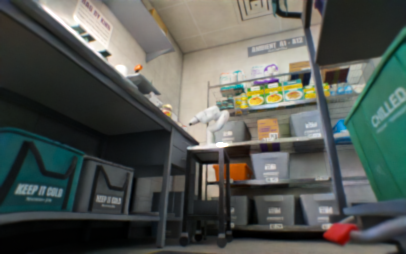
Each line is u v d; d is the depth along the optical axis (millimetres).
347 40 736
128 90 1287
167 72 3343
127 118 1647
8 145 801
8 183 791
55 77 1173
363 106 555
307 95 2407
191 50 3932
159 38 2619
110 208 1249
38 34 836
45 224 1444
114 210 1275
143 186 2485
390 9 638
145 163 1757
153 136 1831
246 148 2642
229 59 3638
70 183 1015
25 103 1358
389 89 433
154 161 1738
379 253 1474
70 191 1011
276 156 2210
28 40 936
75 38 946
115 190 1250
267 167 2233
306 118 2296
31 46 966
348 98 2309
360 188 2413
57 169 961
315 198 1969
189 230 1916
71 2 1821
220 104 2820
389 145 474
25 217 753
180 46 3847
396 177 478
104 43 2133
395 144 453
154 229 2323
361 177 1917
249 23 3378
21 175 825
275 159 2231
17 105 1365
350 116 639
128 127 1809
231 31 3527
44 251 1316
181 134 1919
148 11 2286
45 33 859
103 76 1131
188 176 1755
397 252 548
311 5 819
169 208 2319
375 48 769
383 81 446
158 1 3049
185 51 3958
